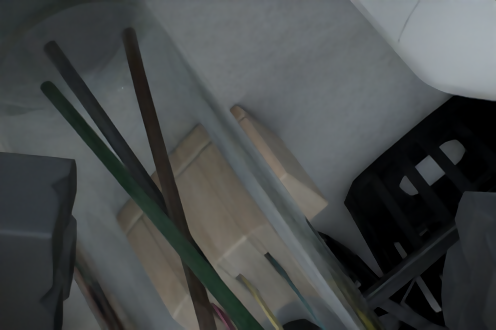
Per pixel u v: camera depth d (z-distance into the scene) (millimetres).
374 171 530
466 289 121
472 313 117
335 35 437
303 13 416
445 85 322
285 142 478
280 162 418
